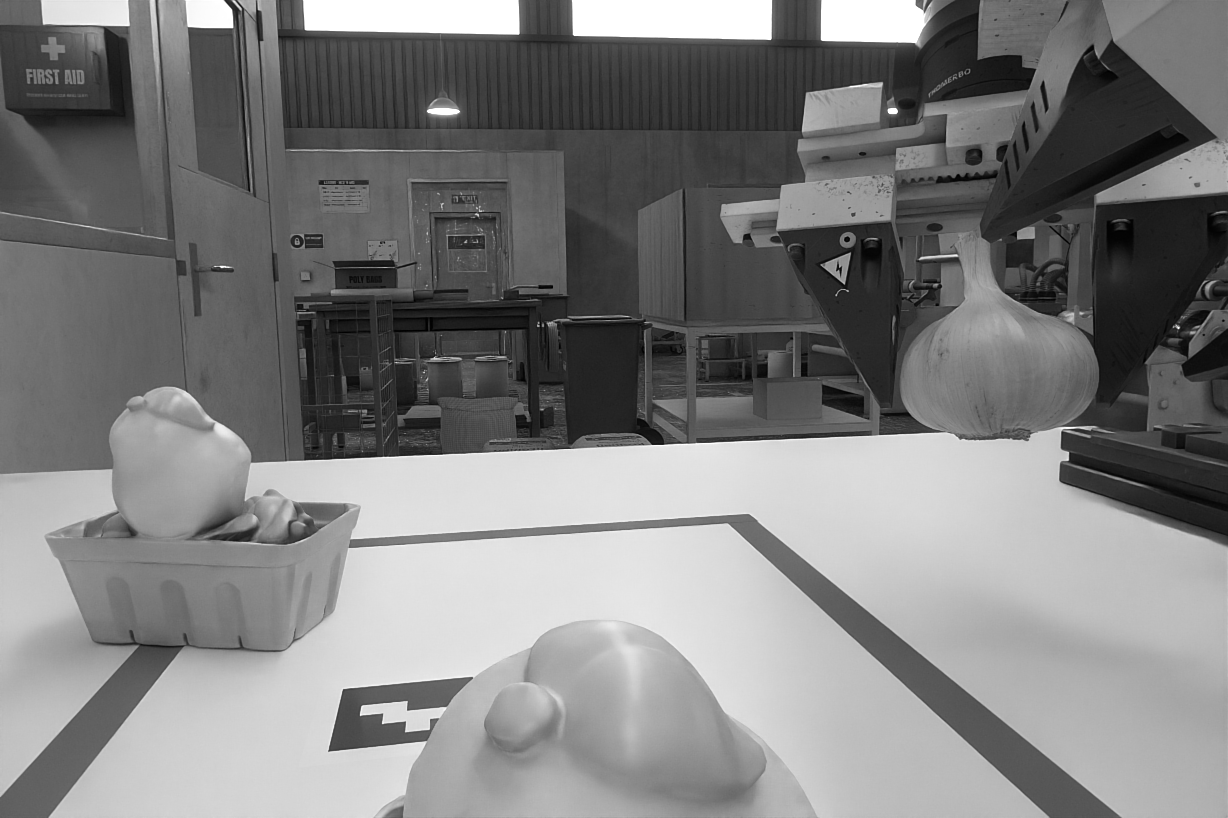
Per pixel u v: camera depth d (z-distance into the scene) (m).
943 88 0.339
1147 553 0.503
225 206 2.443
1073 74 0.213
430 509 0.635
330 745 0.305
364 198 9.466
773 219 0.367
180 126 2.099
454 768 0.092
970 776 0.279
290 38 12.945
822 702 0.331
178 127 2.084
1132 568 0.478
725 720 0.097
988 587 0.452
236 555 0.370
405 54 13.189
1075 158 0.227
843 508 0.617
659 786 0.087
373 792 0.276
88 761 0.297
